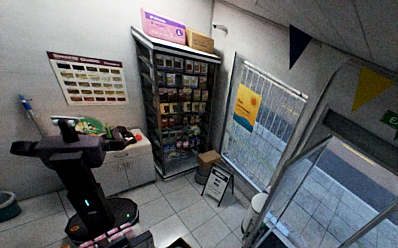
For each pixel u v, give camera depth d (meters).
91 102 1.702
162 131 2.124
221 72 2.336
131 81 1.861
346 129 1.775
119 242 0.836
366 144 1.704
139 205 2.132
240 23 1.904
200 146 3.026
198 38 1.833
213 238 2.162
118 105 1.895
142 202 2.175
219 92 2.493
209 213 2.412
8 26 1.154
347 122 1.747
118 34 1.578
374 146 1.664
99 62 1.584
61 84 1.482
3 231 1.513
